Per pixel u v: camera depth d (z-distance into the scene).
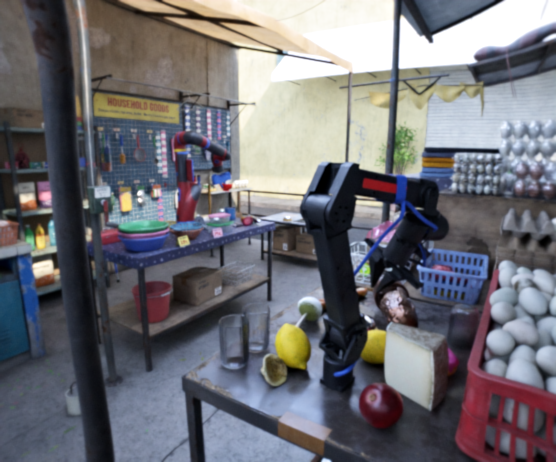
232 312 3.148
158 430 1.762
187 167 2.667
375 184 0.664
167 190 4.580
